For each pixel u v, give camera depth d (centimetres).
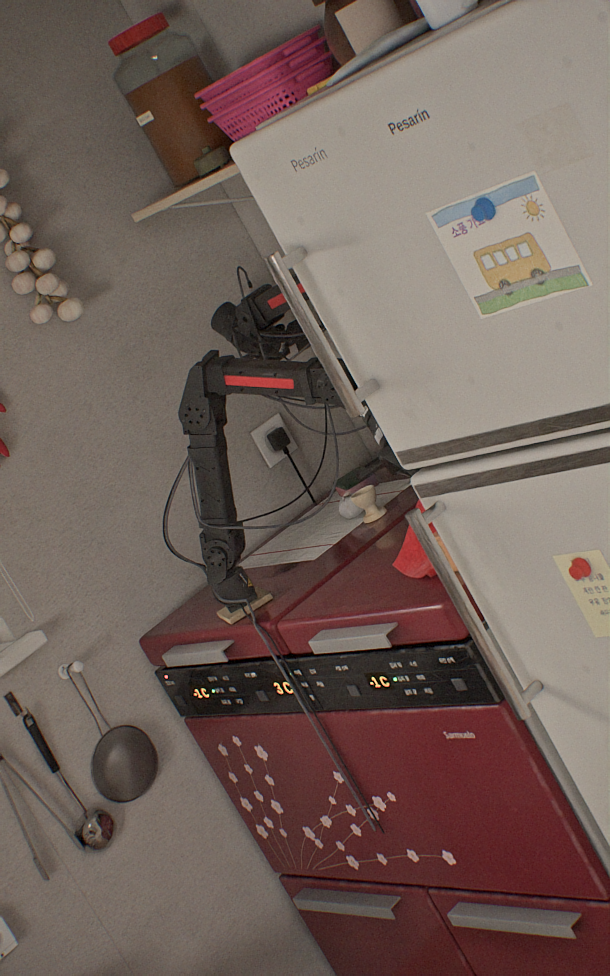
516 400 231.8
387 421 252.2
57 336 347.5
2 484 336.9
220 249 372.1
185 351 364.0
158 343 360.6
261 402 373.3
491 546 251.0
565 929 286.9
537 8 196.5
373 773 308.8
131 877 342.2
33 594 337.7
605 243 207.6
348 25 251.9
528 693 257.9
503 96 206.4
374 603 287.3
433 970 331.1
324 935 353.8
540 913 294.3
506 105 206.8
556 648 253.1
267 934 358.1
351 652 294.9
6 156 346.0
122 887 340.9
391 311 239.3
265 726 325.9
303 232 243.1
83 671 341.8
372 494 332.2
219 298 370.4
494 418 236.6
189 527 359.4
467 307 228.9
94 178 356.7
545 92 201.9
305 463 377.8
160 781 348.4
